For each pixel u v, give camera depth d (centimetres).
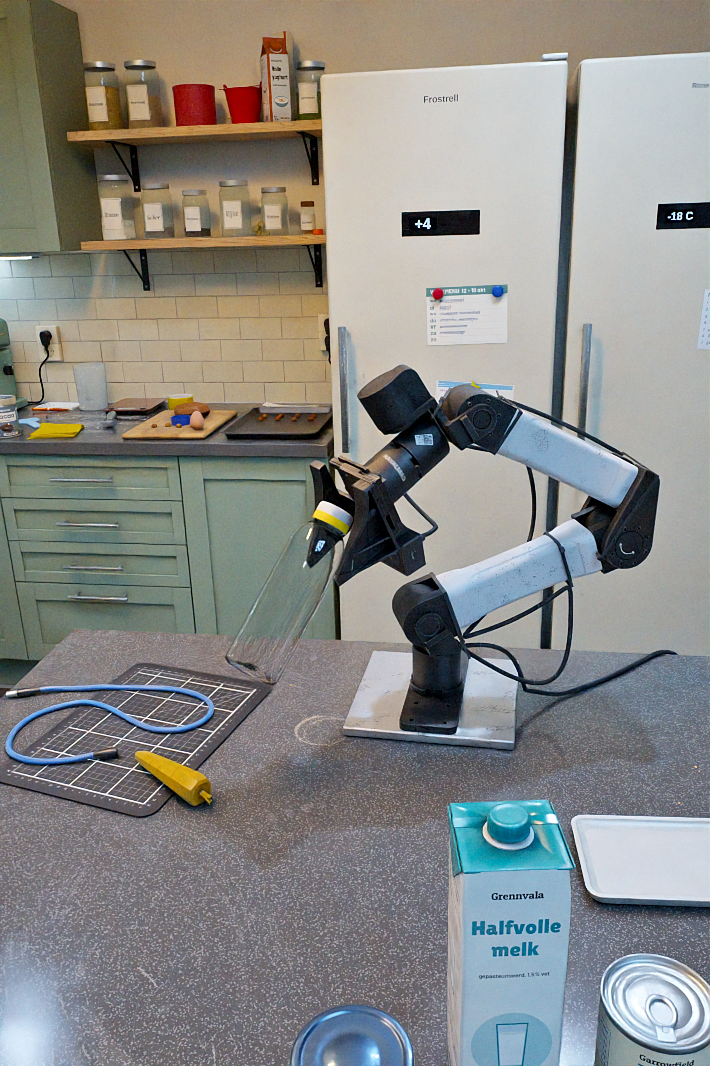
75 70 278.2
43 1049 66.4
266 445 252.3
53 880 83.8
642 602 246.7
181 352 310.0
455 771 98.7
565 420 233.0
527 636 255.5
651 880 80.7
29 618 287.0
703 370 223.3
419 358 233.3
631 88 204.7
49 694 117.9
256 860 85.7
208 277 299.6
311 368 304.8
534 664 122.0
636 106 205.8
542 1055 56.8
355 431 242.7
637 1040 53.6
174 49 277.8
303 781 97.7
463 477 242.4
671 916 77.3
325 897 80.7
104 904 80.6
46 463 267.2
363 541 96.8
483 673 117.4
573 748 102.3
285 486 258.6
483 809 57.3
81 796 95.8
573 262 219.6
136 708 113.3
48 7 260.7
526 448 101.6
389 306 229.9
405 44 267.4
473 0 260.8
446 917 77.9
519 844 53.8
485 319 227.2
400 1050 48.7
